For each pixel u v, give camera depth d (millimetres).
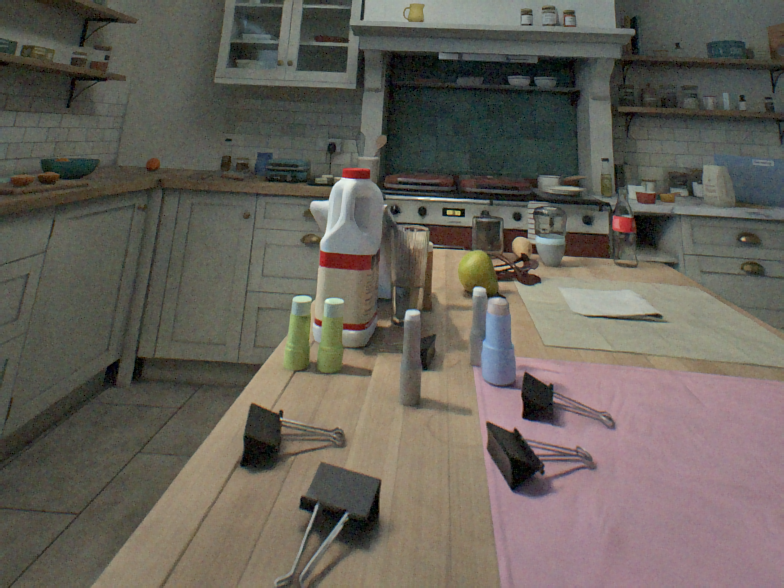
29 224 1822
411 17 2769
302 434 453
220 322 2406
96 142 3020
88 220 2131
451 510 388
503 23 2842
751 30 3205
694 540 374
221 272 2463
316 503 369
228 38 3045
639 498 412
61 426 2051
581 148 2983
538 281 992
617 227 1191
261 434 440
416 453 452
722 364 673
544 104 3151
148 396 2281
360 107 3211
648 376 622
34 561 1441
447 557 347
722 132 3048
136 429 2042
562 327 767
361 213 723
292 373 587
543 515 387
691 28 3230
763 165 2698
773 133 3030
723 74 3144
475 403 540
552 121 3122
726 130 3050
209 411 2179
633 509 400
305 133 3188
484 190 2547
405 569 336
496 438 440
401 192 2456
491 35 2770
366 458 442
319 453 446
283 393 542
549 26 2683
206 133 3232
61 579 1386
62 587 1362
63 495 1689
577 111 3101
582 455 448
